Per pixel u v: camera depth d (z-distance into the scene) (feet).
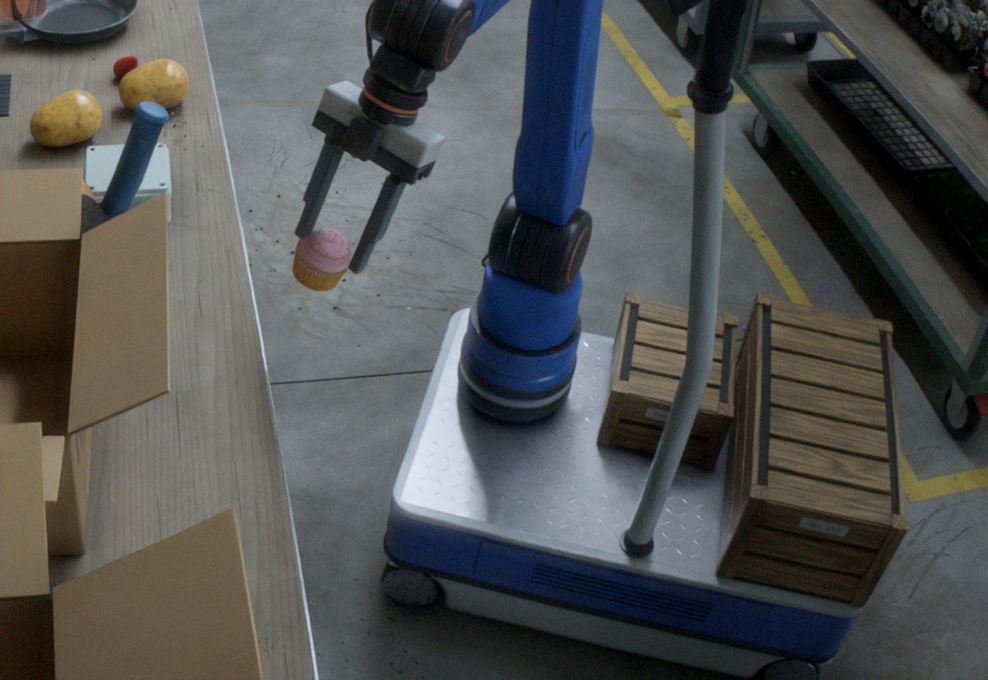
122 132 5.811
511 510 6.160
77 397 3.603
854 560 5.165
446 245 9.435
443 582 6.442
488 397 6.587
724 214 9.441
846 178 8.674
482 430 6.646
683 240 9.219
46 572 2.707
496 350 6.406
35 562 2.725
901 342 7.978
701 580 5.613
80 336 3.822
